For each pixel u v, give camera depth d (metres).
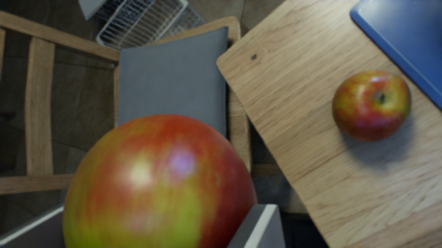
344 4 0.367
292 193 1.129
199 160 0.095
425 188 0.313
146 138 0.098
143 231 0.083
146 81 0.773
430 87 0.314
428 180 0.312
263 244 0.081
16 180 0.665
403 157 0.324
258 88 0.407
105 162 0.094
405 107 0.285
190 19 1.417
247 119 0.749
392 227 0.323
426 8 0.322
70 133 1.724
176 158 0.093
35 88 0.740
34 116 0.731
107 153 0.096
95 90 1.664
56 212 0.118
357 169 0.343
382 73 0.293
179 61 0.737
